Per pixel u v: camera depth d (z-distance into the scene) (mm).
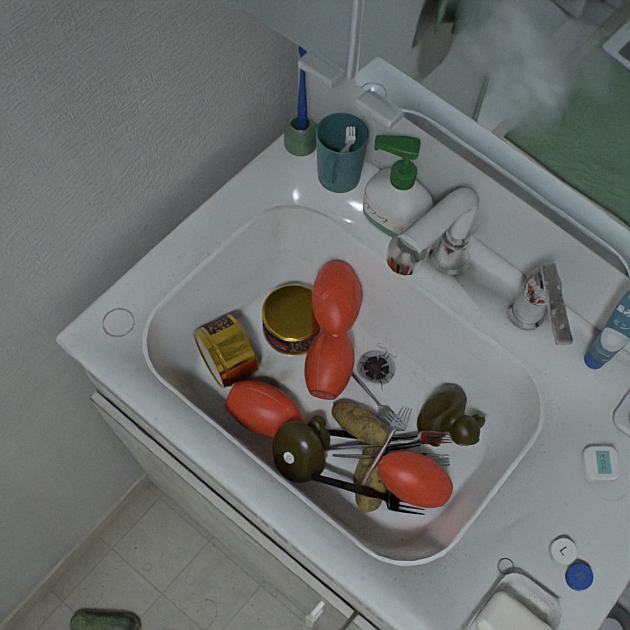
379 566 845
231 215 976
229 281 1013
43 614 1516
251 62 925
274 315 1025
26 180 738
